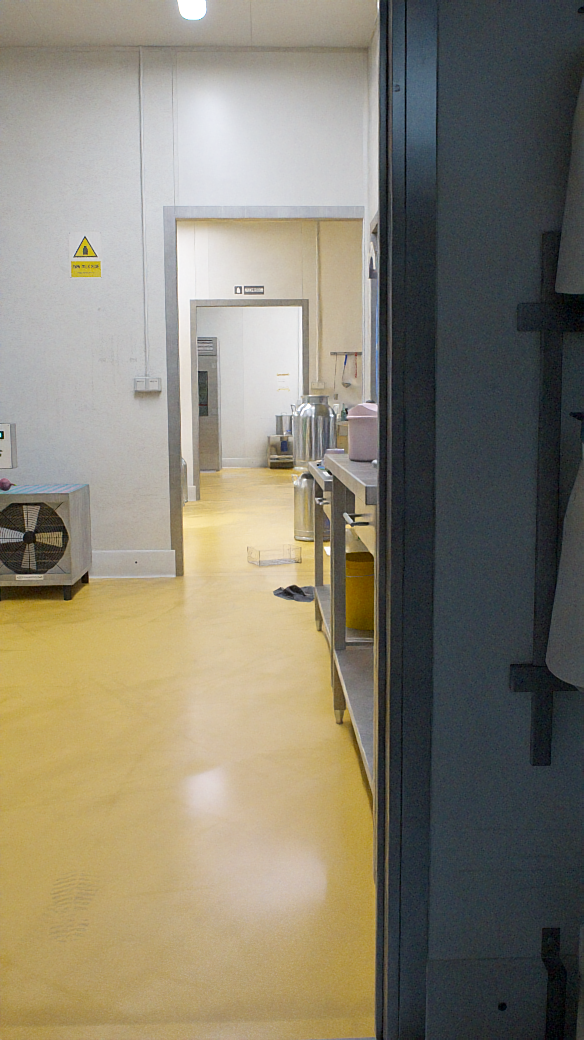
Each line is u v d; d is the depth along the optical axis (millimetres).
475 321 1374
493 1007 1495
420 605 1421
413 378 1378
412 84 1325
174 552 5911
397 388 1379
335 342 10684
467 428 1393
